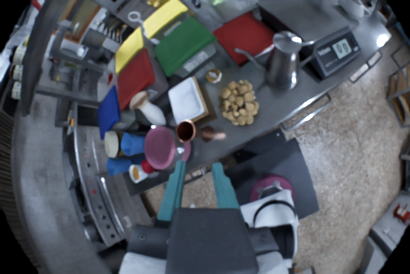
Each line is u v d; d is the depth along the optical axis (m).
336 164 0.834
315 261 0.699
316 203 0.370
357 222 0.573
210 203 1.289
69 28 0.252
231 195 0.109
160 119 0.394
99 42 0.427
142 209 1.399
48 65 1.119
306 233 0.855
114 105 0.414
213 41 0.301
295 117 1.035
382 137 0.554
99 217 0.895
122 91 0.396
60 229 0.627
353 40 0.160
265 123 0.316
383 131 0.548
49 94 0.280
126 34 2.001
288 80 0.256
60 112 1.177
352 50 0.176
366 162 0.660
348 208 0.689
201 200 1.331
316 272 0.624
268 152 0.473
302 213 0.389
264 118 0.318
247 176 0.496
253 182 0.485
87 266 0.584
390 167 0.429
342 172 0.794
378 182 0.522
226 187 0.120
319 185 0.888
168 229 0.061
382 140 0.552
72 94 0.397
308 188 0.395
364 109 0.700
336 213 0.750
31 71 0.114
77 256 0.576
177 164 0.155
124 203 1.239
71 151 1.138
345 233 0.622
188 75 0.415
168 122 0.432
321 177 0.889
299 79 0.284
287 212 0.238
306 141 0.982
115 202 1.146
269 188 0.407
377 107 0.598
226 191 0.114
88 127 1.313
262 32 0.314
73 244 0.660
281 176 0.428
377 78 0.560
